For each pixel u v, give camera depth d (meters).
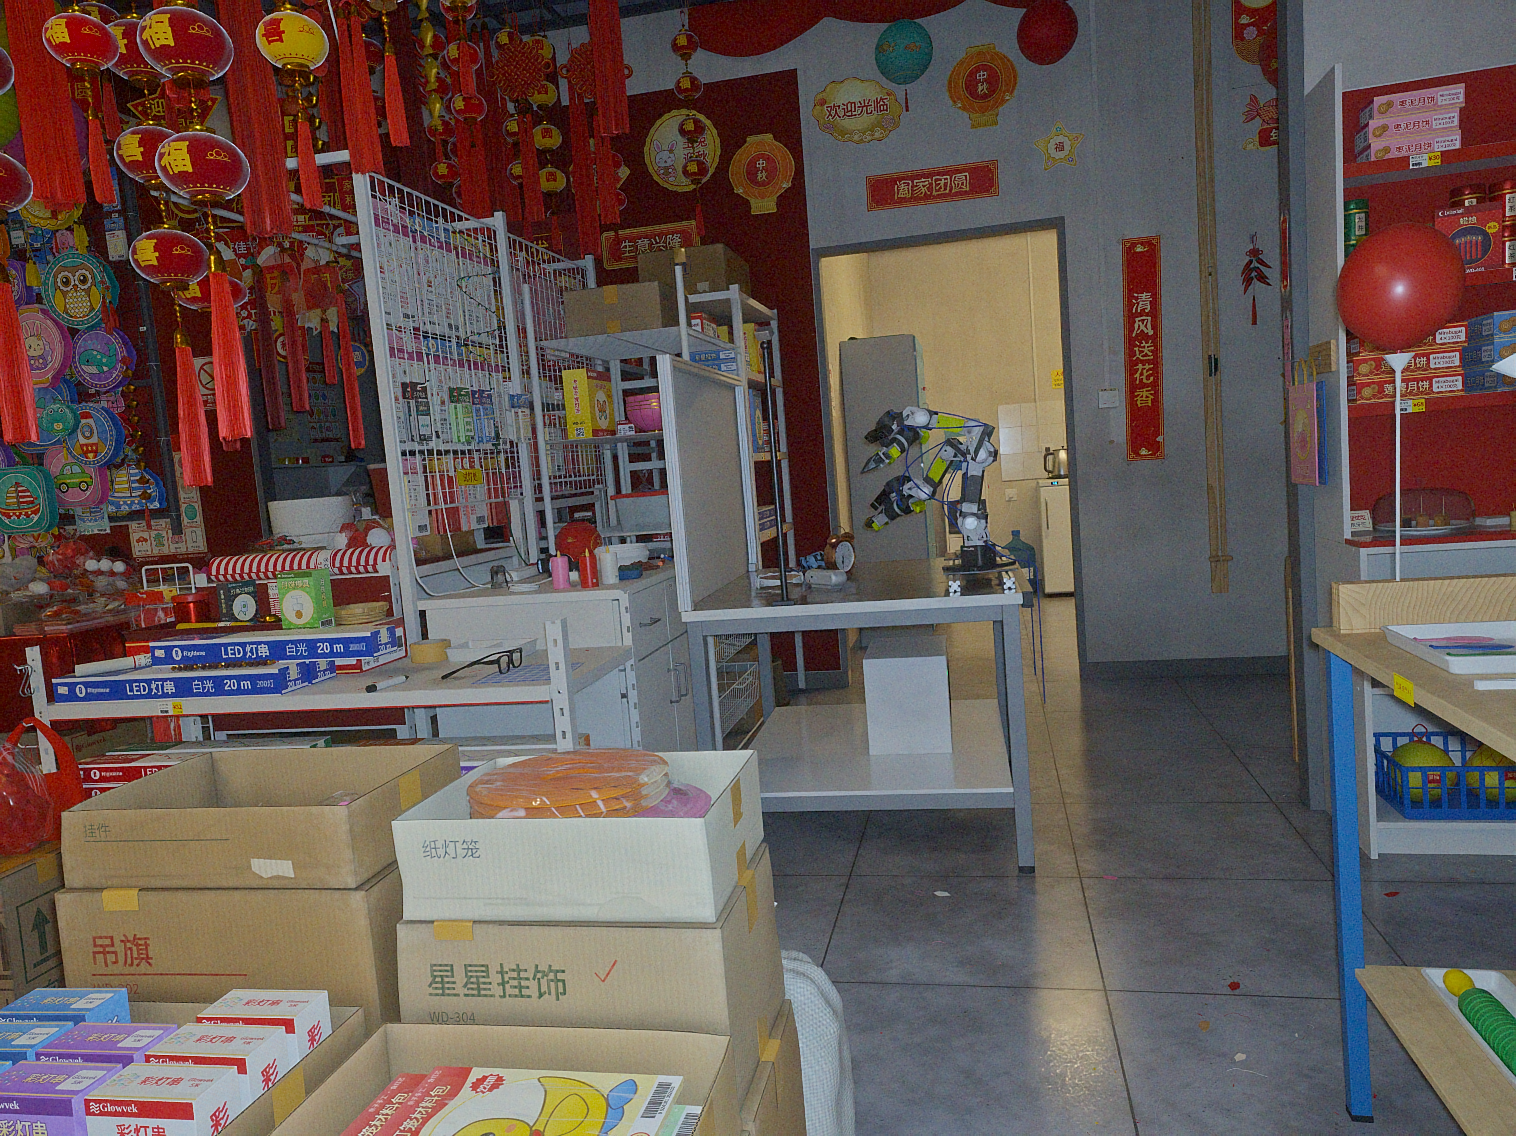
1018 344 8.225
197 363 5.968
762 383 4.904
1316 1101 1.861
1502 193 2.866
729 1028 1.203
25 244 4.496
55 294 4.412
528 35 5.395
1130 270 4.932
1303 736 3.236
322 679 2.630
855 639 6.303
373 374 8.223
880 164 5.111
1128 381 4.983
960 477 8.047
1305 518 3.135
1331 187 2.834
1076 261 4.977
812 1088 1.595
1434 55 2.954
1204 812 3.262
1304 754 3.239
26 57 2.476
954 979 2.361
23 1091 1.095
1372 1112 1.824
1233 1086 1.915
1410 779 2.907
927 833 3.261
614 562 3.006
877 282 8.393
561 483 4.668
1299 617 3.195
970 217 5.052
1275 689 4.686
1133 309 4.947
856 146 5.125
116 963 1.366
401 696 2.411
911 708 3.262
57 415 4.354
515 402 3.650
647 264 4.638
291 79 3.383
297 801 1.605
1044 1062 2.026
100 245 4.522
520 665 2.604
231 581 3.134
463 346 3.356
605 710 2.886
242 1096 1.122
